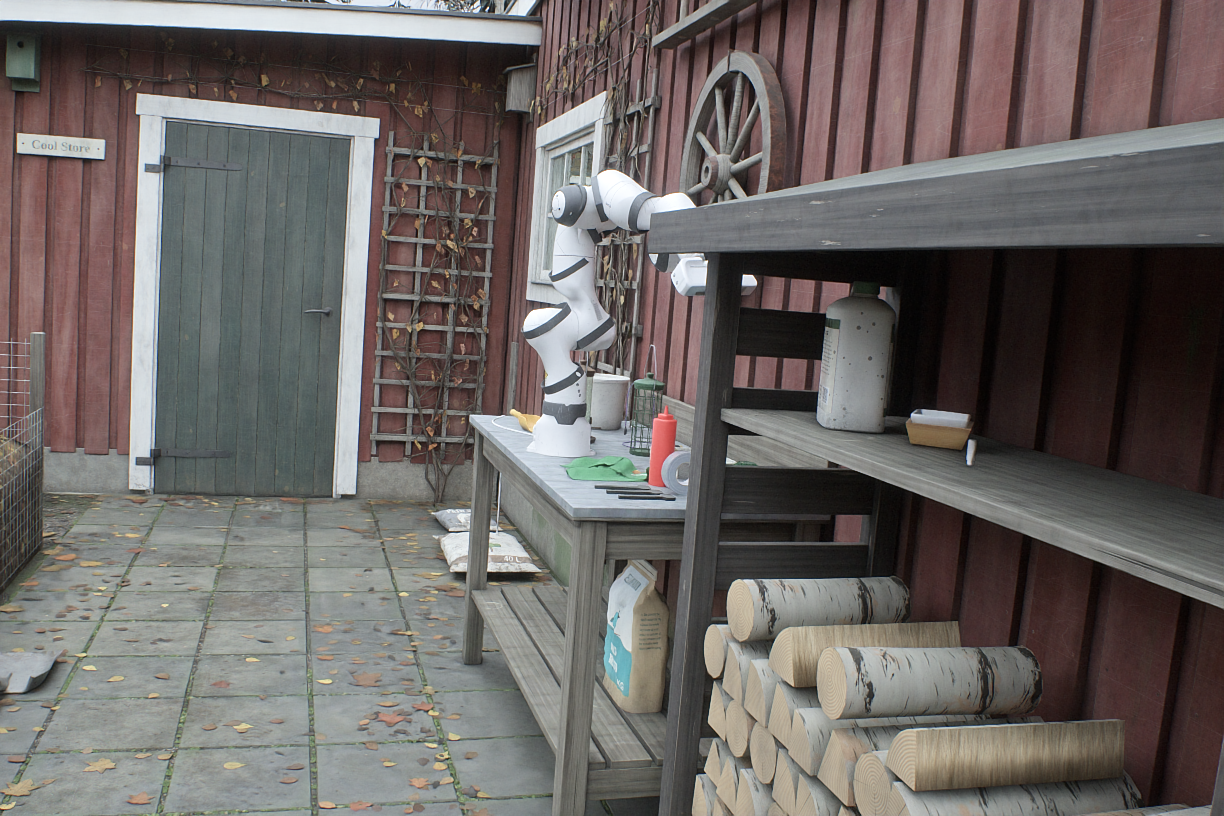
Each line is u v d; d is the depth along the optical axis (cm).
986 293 189.0
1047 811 137.8
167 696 311.7
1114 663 155.2
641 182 384.2
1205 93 142.9
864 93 233.1
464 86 589.1
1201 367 142.3
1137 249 155.2
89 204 545.1
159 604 393.3
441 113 586.7
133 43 538.9
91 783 256.2
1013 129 185.4
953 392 197.4
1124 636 153.6
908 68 216.2
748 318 198.7
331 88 570.8
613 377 357.0
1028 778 137.7
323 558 474.7
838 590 190.6
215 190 559.6
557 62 521.5
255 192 565.4
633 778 237.5
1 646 338.2
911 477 136.0
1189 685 143.9
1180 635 144.8
